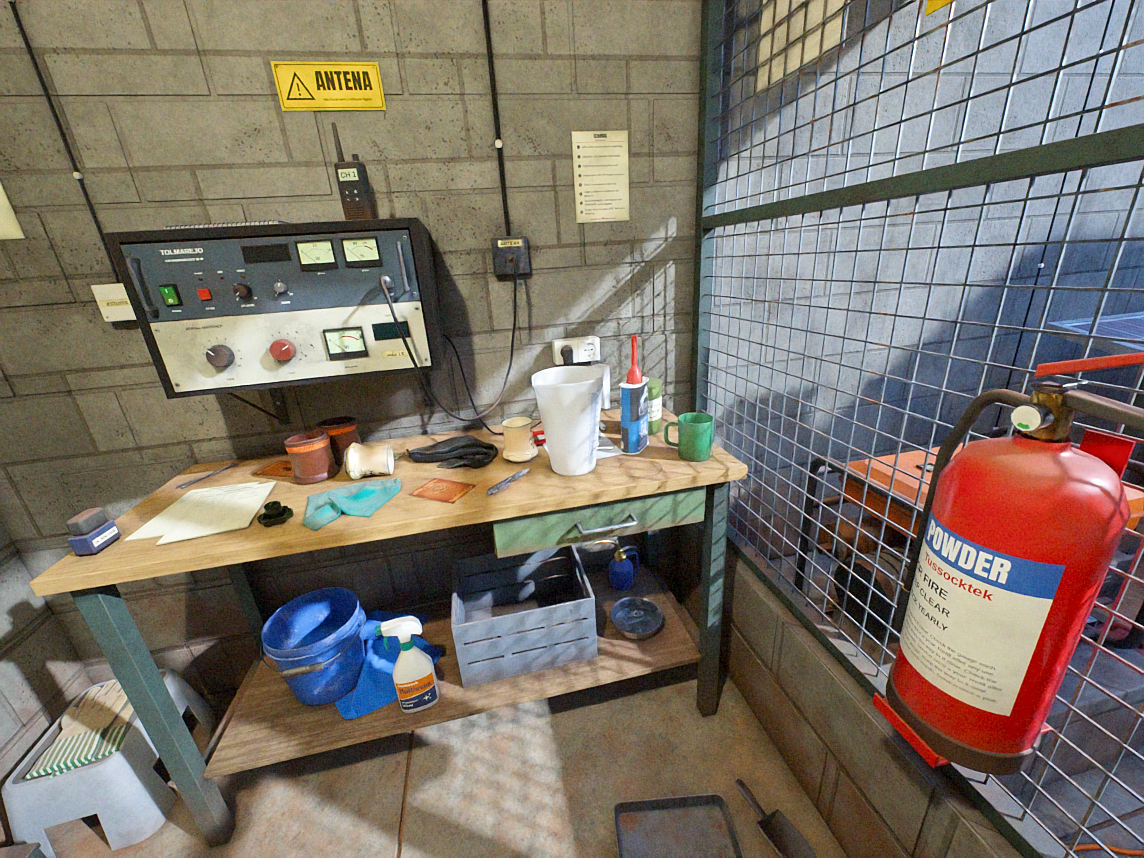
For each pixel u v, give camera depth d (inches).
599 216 48.37
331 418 46.45
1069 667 22.48
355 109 41.05
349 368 36.99
